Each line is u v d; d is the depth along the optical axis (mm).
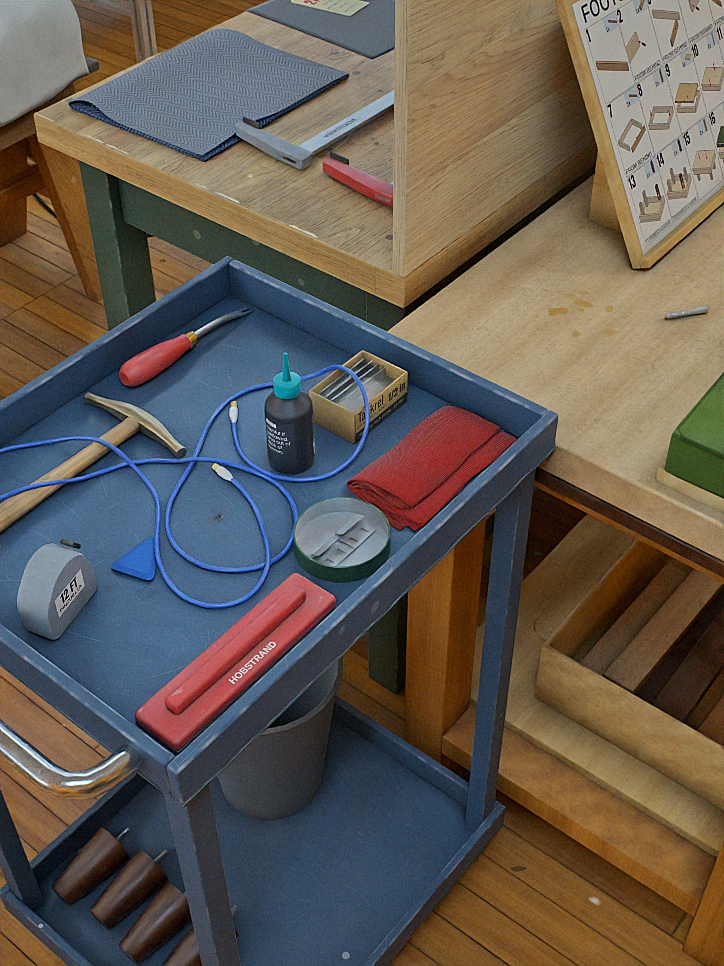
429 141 1328
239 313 1411
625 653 1823
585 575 2006
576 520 2321
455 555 1544
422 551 1107
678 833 1683
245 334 1396
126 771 949
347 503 1179
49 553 1062
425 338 1379
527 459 1209
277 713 1020
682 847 1670
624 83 1417
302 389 1324
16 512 1174
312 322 1379
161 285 2885
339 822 1751
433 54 1262
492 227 1525
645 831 1689
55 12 2286
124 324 1336
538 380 1324
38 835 1852
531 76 1438
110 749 998
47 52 2294
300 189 1554
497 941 1725
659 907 1759
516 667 1873
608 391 1310
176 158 1615
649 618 1899
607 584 1851
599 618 1899
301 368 1350
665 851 1667
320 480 1223
